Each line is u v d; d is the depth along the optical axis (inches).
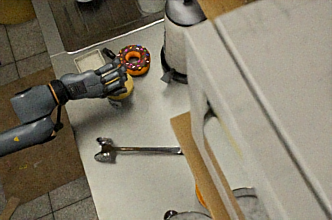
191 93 18.66
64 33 50.10
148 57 45.76
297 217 11.78
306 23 14.87
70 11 52.07
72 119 44.45
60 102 39.03
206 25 15.35
